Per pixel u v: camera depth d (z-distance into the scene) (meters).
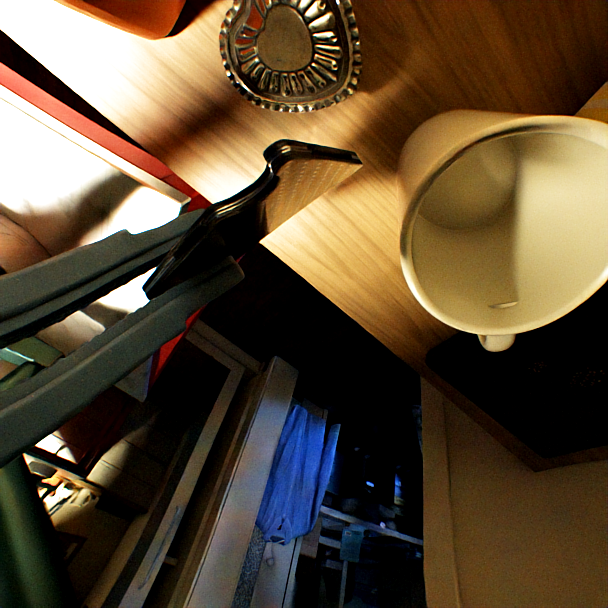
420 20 0.116
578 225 0.098
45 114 0.191
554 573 0.305
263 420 1.415
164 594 0.904
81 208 0.227
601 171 0.077
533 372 0.240
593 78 0.118
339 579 1.715
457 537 0.404
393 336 0.249
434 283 0.122
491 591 0.334
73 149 0.193
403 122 0.148
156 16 0.118
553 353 0.222
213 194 0.196
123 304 0.300
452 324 0.111
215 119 0.162
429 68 0.128
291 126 0.160
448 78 0.129
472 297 0.125
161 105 0.160
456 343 0.235
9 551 0.182
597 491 0.318
